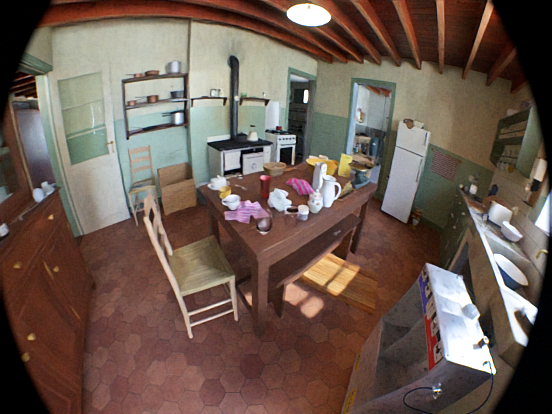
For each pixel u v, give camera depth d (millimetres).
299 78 6278
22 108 1236
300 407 777
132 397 634
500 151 1216
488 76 1091
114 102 1697
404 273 1689
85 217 1713
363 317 1300
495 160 1187
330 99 3868
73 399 376
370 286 1532
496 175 1323
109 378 659
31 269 404
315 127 4457
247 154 2619
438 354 318
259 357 1052
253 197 1235
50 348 381
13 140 398
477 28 619
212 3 1389
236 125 2779
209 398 779
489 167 1467
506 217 793
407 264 1809
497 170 1317
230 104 2737
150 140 2272
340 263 1811
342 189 1362
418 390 353
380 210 2998
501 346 242
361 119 5941
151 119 2171
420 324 508
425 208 2617
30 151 1615
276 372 969
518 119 760
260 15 1786
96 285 1207
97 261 1451
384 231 2420
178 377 840
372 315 1305
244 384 887
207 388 828
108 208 1962
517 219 720
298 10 990
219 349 1067
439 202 2356
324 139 4324
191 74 2145
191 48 1977
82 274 974
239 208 1025
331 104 3887
